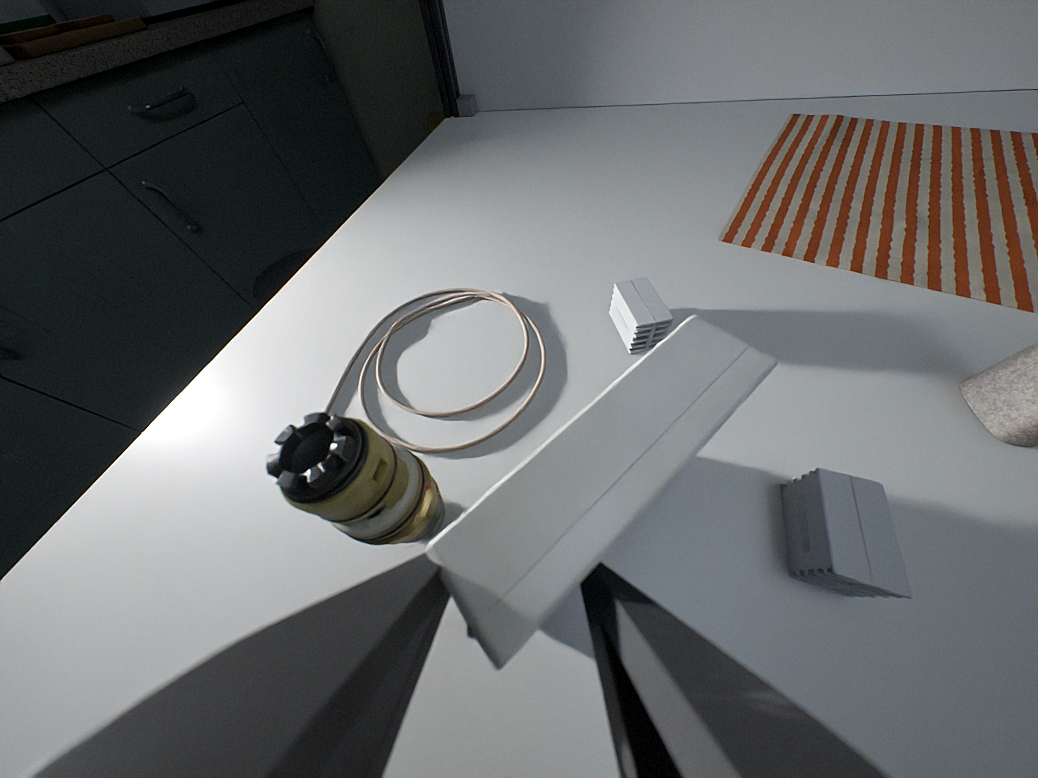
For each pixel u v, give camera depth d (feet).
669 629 0.201
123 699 0.532
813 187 1.181
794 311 0.861
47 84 2.202
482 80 1.925
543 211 1.281
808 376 0.746
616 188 1.327
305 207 4.278
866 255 0.950
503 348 0.889
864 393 0.708
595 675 0.492
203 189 3.207
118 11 3.056
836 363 0.758
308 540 0.648
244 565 0.633
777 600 0.521
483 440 0.727
